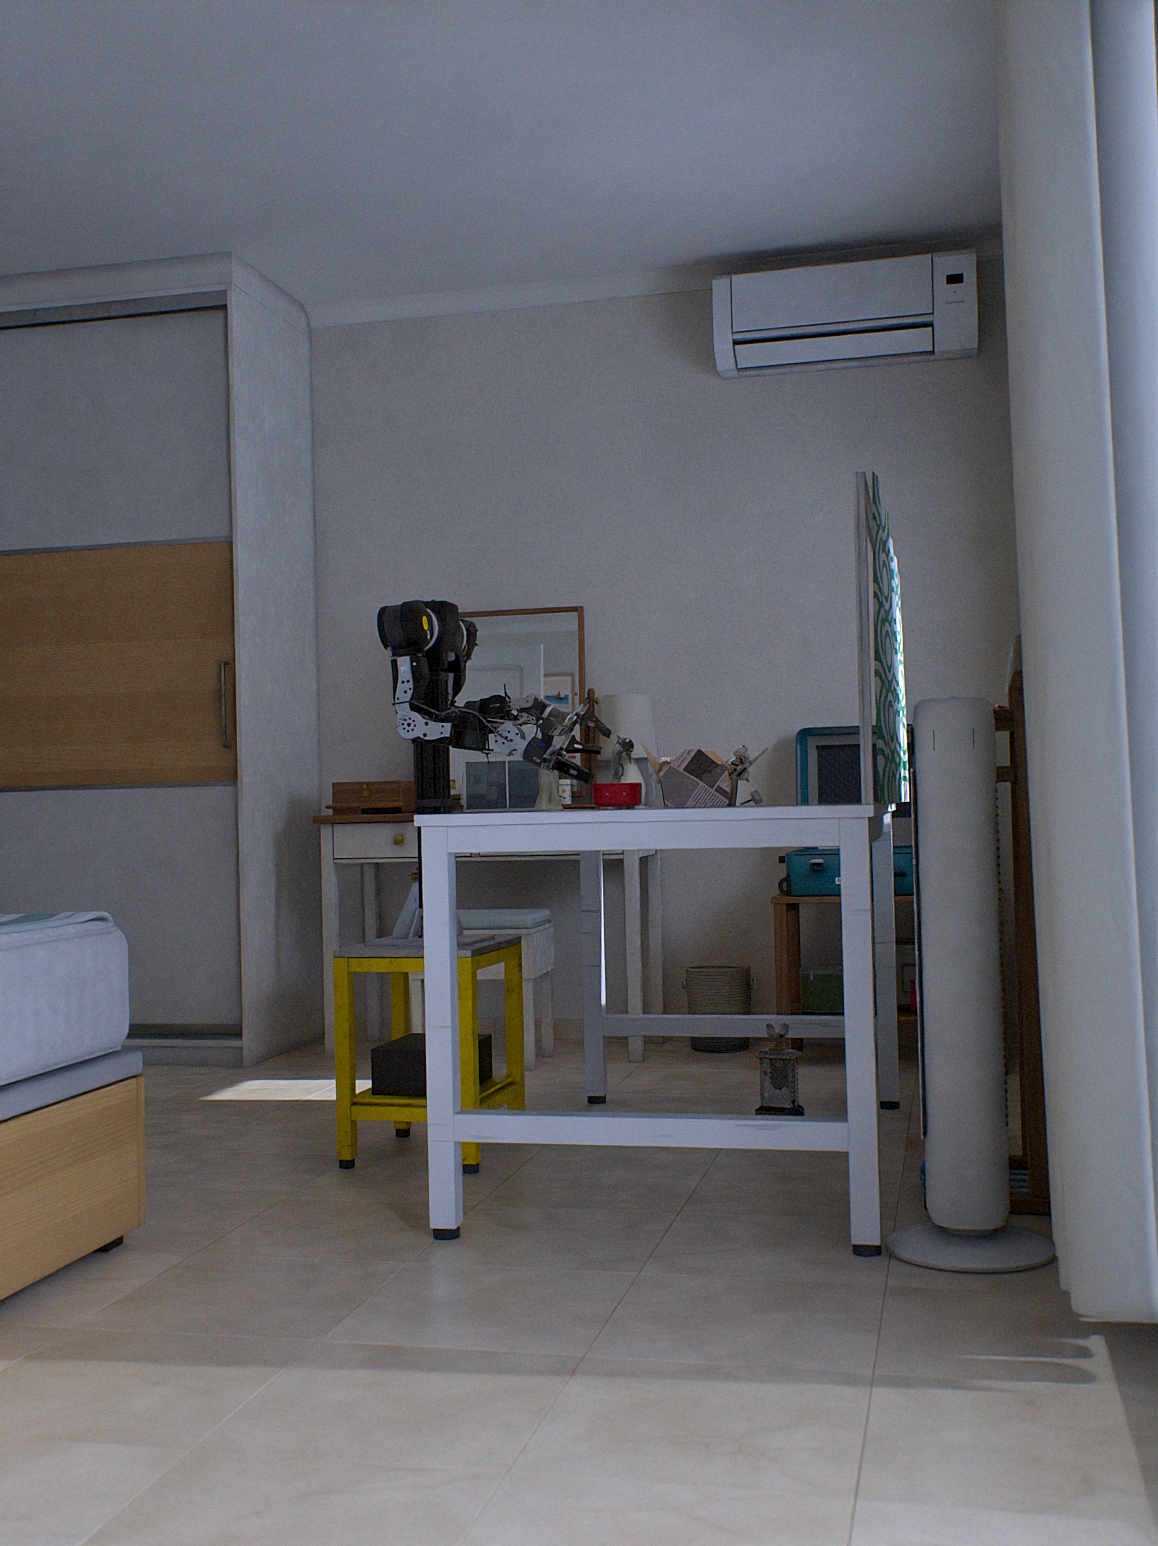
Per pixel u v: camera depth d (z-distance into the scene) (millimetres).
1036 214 2175
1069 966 2136
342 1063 3494
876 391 5123
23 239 4843
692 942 5236
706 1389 2136
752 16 3575
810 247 5063
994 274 5045
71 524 5148
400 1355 2297
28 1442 2019
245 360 5045
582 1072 4669
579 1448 1952
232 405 4963
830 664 5145
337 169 4363
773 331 5007
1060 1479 1838
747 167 4415
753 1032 4089
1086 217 2149
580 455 5345
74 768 5134
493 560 5410
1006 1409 2047
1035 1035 2985
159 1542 1733
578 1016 5321
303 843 5379
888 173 4485
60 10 3485
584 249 5029
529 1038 4713
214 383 5040
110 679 5109
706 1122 2796
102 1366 2287
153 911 5064
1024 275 2185
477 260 5107
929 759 2718
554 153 4289
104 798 5108
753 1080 4471
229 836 5007
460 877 5422
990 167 4464
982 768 2702
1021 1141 3328
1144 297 2154
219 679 5022
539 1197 3196
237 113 4005
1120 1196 2098
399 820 4988
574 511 5347
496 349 5418
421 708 3510
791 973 4971
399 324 5499
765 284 5004
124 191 4487
